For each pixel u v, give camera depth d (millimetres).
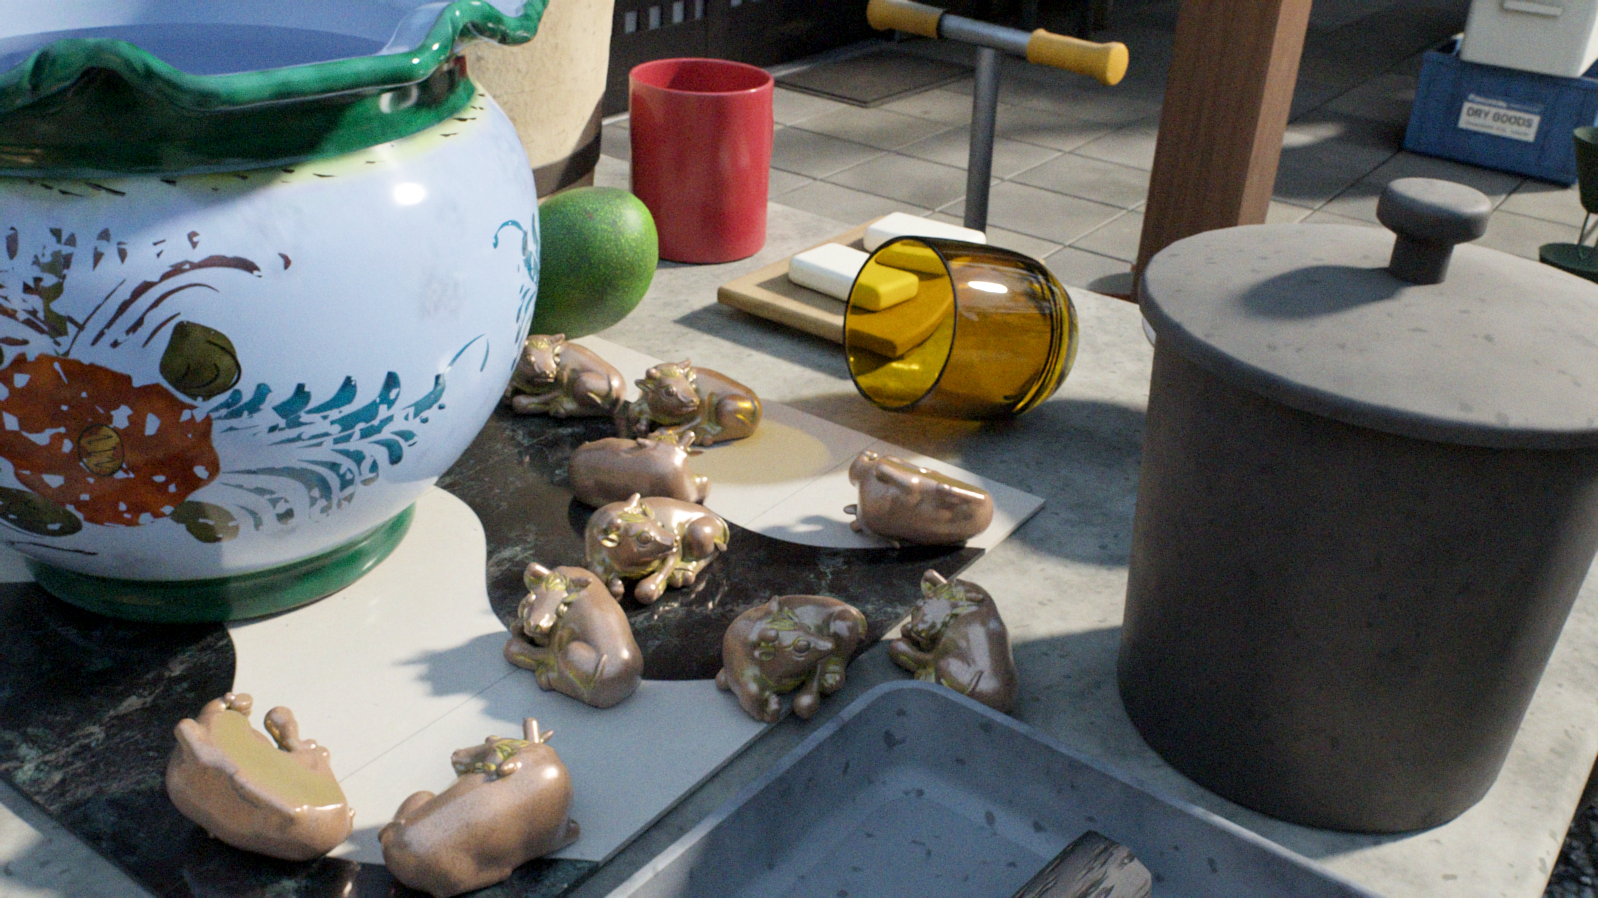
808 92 3908
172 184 407
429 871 398
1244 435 411
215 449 429
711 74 879
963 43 4541
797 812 424
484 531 576
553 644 488
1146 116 3898
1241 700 444
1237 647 438
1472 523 393
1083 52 1379
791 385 716
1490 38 3438
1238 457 415
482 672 496
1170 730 471
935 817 445
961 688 482
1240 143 1563
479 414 506
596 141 844
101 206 402
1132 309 825
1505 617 413
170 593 500
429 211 448
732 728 477
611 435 652
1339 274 431
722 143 821
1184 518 441
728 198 838
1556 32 3359
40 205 400
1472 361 391
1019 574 576
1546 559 405
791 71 4126
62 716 466
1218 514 427
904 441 670
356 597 532
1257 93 1534
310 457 446
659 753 464
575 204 686
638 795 447
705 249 848
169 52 579
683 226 841
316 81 394
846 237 853
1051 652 530
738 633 480
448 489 603
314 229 422
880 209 3104
